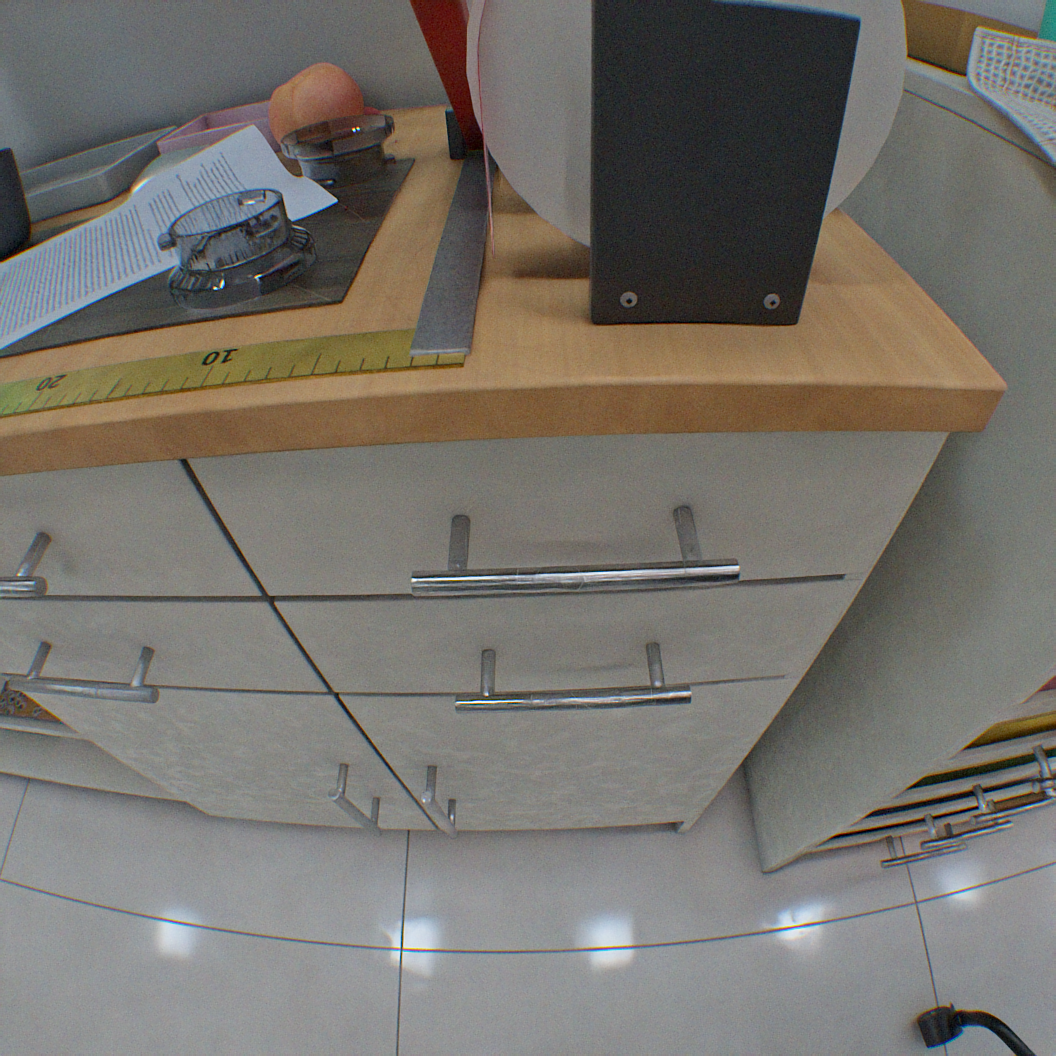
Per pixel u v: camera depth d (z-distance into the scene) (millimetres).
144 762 626
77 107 520
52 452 230
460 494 289
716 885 817
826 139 181
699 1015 691
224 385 225
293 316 261
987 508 368
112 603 359
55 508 286
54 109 515
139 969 710
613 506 298
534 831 889
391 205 353
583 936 778
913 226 420
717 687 460
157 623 377
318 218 341
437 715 485
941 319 251
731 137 183
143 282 303
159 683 451
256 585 345
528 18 183
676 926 781
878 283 273
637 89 172
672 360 225
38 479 269
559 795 673
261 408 220
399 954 761
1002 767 559
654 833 879
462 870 848
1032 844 789
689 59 164
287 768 605
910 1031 633
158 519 296
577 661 417
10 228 377
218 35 494
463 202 340
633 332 239
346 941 771
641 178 196
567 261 284
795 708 732
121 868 818
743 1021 679
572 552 324
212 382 226
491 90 204
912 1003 660
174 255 324
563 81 202
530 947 770
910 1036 628
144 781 833
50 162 563
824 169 190
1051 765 537
